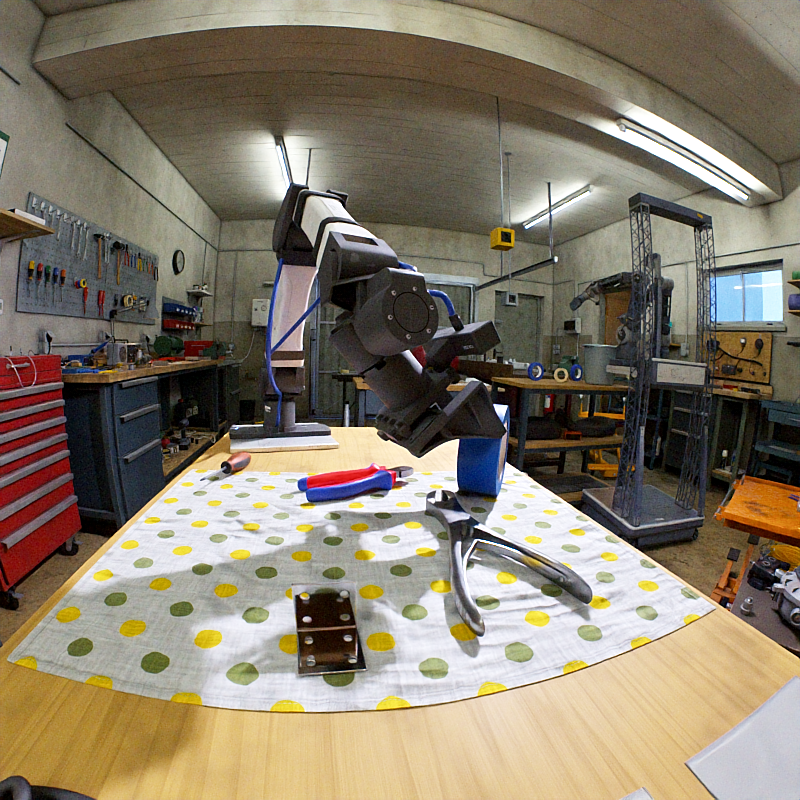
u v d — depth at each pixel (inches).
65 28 34.74
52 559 48.41
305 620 8.75
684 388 66.74
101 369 61.77
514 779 4.18
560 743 4.82
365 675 6.96
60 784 2.66
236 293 194.21
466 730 5.44
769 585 26.54
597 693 5.95
